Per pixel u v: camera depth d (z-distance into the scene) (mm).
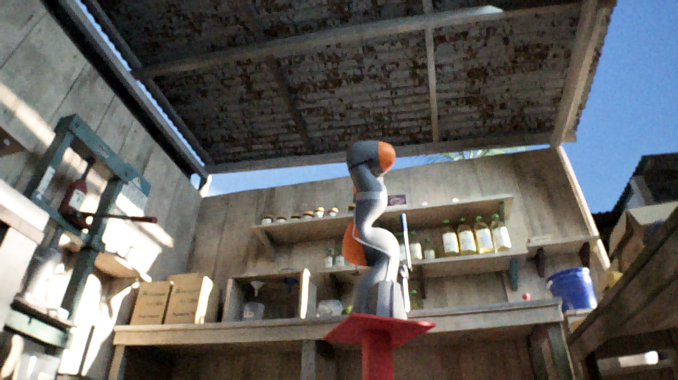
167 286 2335
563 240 2200
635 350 1417
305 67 2740
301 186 3154
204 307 2231
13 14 1741
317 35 2398
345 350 2331
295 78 2828
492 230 2333
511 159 2800
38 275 1452
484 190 2714
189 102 3115
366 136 3234
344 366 2279
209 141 3468
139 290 2452
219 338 1995
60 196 1954
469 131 3086
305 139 3254
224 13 2427
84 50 2483
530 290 2253
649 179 3262
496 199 2357
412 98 2877
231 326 2009
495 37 2403
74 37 2401
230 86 2932
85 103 2194
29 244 1107
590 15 1962
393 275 1583
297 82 2837
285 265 2771
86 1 2335
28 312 1360
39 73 1889
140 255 2509
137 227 2510
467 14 2152
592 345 1305
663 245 830
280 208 3080
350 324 1405
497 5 2137
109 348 2129
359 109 2999
